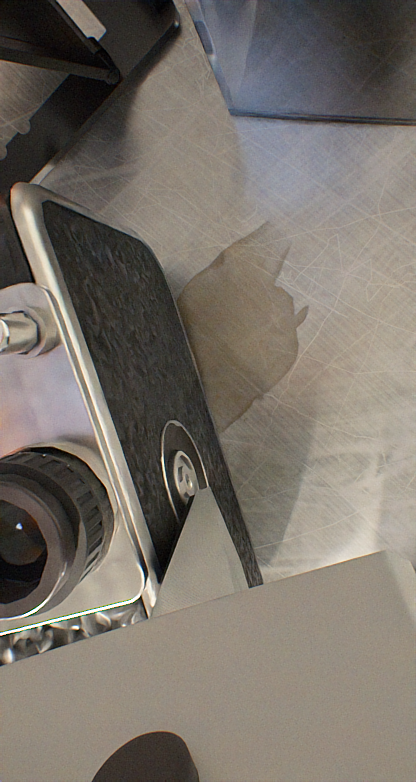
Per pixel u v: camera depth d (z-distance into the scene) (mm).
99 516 81
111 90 161
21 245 88
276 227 158
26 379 87
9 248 88
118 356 103
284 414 160
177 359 139
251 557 154
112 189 166
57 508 74
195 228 162
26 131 170
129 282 121
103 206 167
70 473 81
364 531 158
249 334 161
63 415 86
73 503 76
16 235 87
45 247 88
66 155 168
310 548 161
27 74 169
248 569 148
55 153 165
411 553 155
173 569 87
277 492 162
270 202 158
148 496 98
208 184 161
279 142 156
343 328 156
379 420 155
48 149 165
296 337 158
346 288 155
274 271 158
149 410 110
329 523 159
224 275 161
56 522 73
